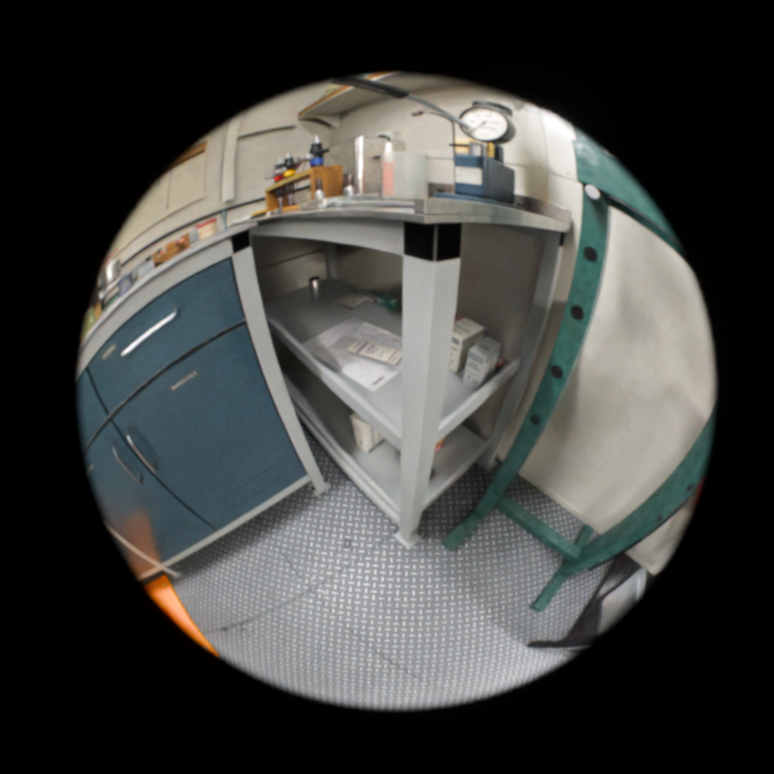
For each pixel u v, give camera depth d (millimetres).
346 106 477
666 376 360
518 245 561
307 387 1144
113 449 256
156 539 418
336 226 285
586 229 232
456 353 628
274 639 453
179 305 324
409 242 223
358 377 648
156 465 385
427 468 472
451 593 644
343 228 278
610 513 637
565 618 458
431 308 248
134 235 356
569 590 554
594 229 221
